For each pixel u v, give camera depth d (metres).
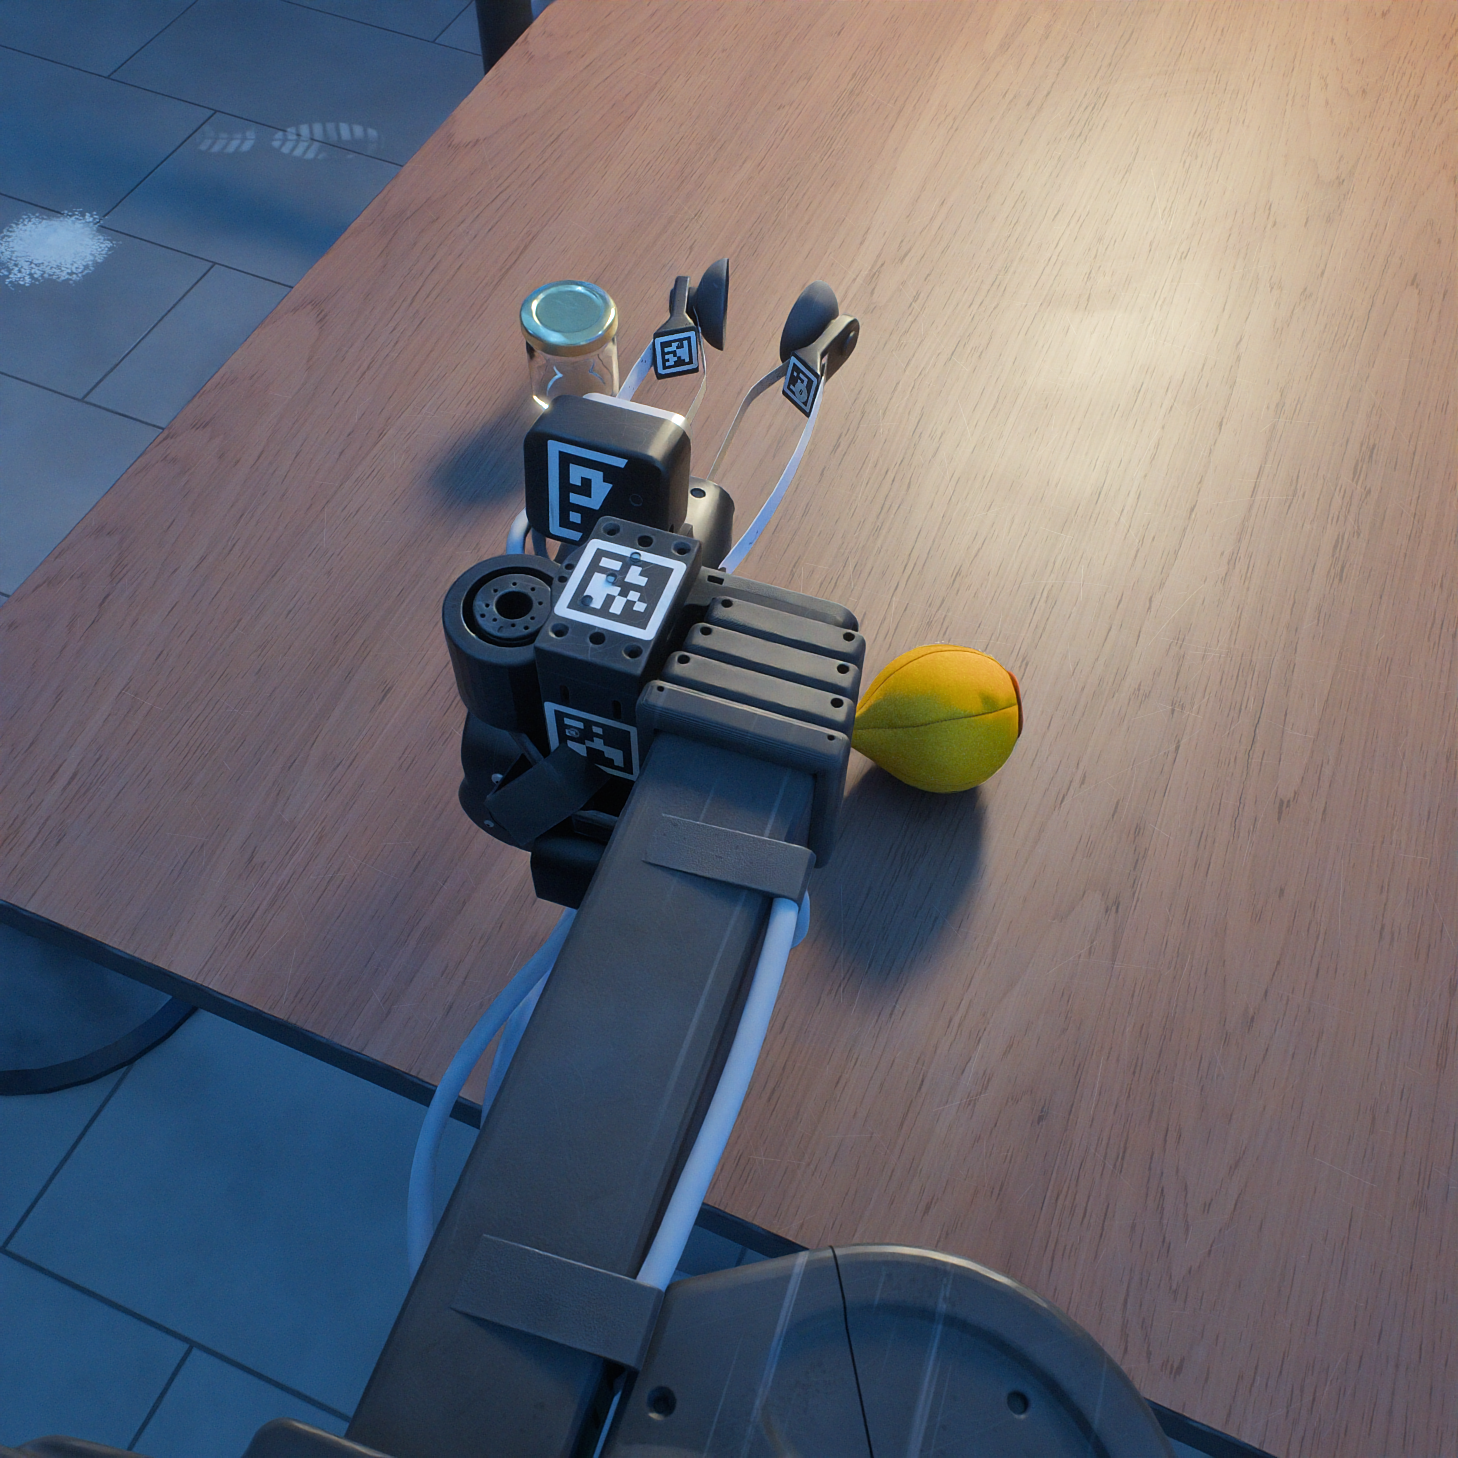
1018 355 0.866
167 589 0.755
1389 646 0.747
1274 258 0.919
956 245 0.922
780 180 0.957
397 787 0.690
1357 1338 0.559
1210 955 0.648
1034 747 0.709
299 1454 0.275
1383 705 0.726
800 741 0.384
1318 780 0.701
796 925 0.387
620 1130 0.331
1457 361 0.868
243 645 0.735
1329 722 0.720
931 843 0.677
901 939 0.649
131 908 0.652
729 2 1.074
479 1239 0.317
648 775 0.385
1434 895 0.667
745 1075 0.337
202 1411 1.232
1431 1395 0.549
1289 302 0.896
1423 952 0.651
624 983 0.351
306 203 2.140
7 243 2.072
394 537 0.778
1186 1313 0.563
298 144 2.218
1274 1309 0.564
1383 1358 0.555
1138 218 0.940
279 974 0.635
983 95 1.014
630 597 0.411
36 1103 1.378
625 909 0.362
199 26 2.387
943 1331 0.312
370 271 0.899
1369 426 0.837
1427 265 0.917
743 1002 0.370
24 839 0.671
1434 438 0.832
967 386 0.851
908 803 0.689
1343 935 0.655
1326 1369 0.553
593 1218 0.320
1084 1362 0.307
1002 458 0.818
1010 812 0.688
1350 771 0.704
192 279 2.041
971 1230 0.579
